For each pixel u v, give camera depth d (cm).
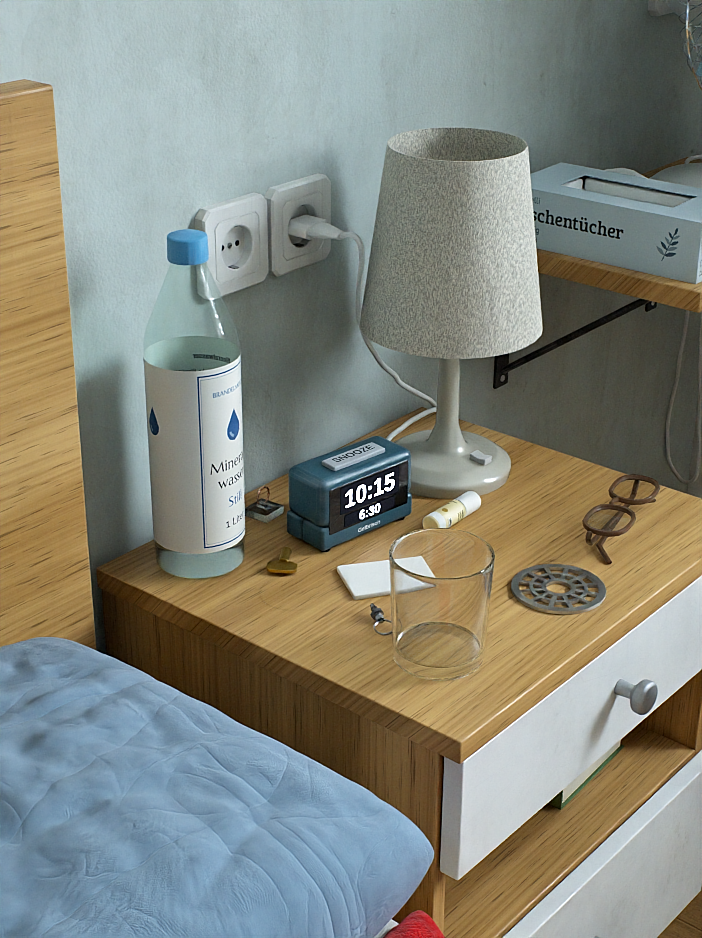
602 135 178.4
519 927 129.7
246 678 123.5
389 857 94.7
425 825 115.2
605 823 141.6
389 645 120.6
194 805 93.1
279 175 137.2
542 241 159.9
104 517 132.4
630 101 181.2
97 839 88.2
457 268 132.6
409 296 134.5
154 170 125.3
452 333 134.3
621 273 153.6
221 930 84.8
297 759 100.7
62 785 92.5
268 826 92.9
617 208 153.1
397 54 145.2
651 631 130.1
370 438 139.0
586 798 144.9
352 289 150.2
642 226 152.0
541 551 134.5
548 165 171.3
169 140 125.6
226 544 128.9
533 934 129.1
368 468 134.0
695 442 222.2
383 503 136.5
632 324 197.6
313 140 139.4
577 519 140.0
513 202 132.7
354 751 117.7
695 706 150.2
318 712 119.0
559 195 156.7
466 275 132.7
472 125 157.9
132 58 120.1
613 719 129.2
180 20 122.8
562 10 164.6
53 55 114.1
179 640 127.8
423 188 131.2
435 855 115.8
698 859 155.8
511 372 177.8
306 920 88.6
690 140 195.5
